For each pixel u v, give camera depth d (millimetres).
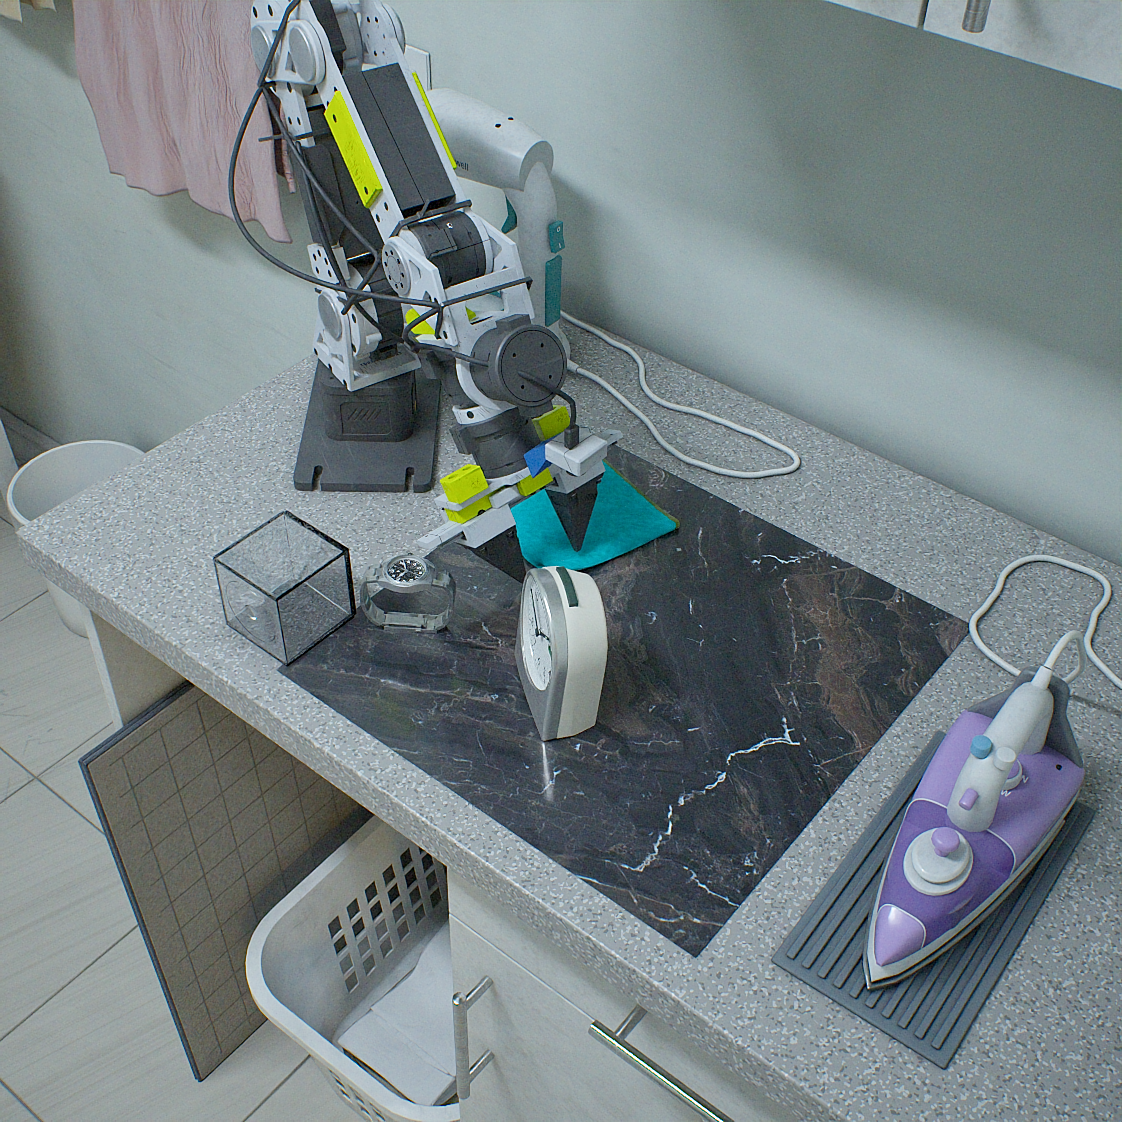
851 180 1254
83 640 2427
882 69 1179
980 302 1236
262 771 1685
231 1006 1833
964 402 1302
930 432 1345
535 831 1041
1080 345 1197
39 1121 1807
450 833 1039
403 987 1887
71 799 2180
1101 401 1212
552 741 1104
